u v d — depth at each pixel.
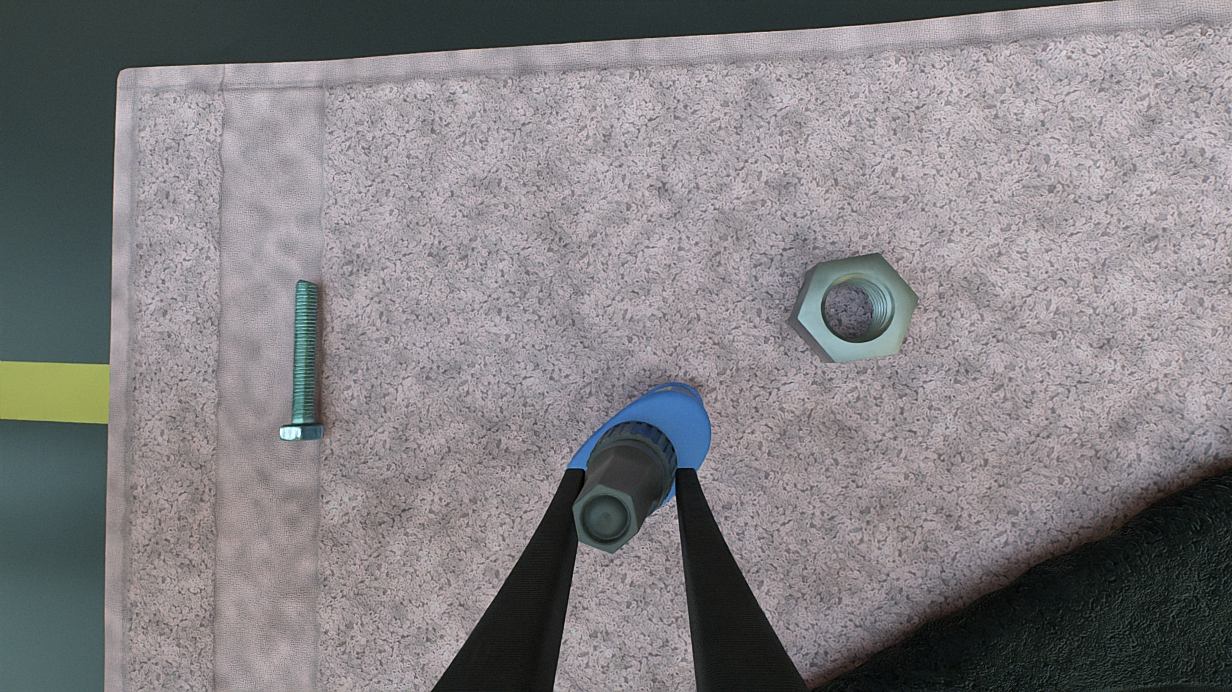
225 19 0.221
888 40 0.185
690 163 0.193
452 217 0.203
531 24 0.205
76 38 0.229
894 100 0.185
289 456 0.208
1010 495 0.178
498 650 0.064
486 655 0.063
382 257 0.206
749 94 0.191
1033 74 0.180
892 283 0.168
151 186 0.218
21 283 0.230
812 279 0.170
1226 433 0.170
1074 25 0.178
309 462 0.207
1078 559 0.164
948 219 0.182
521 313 0.199
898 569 0.181
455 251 0.202
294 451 0.208
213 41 0.221
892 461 0.182
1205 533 0.157
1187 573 0.158
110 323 0.224
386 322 0.205
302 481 0.208
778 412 0.187
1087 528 0.175
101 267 0.225
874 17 0.190
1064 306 0.177
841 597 0.183
